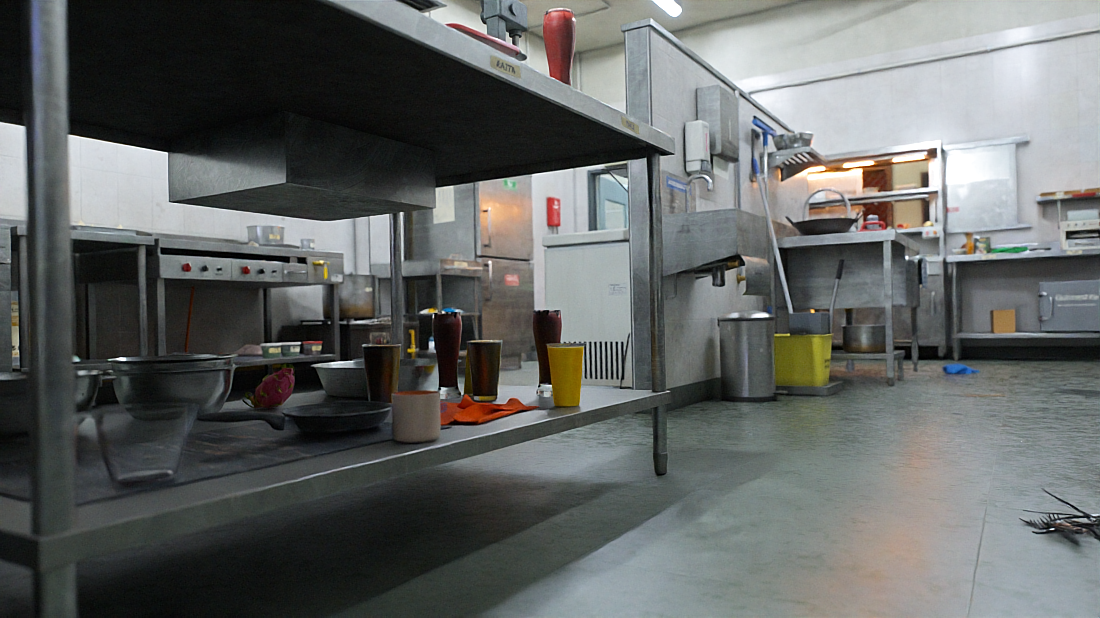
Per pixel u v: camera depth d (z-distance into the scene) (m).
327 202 1.943
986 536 1.413
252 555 1.397
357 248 5.853
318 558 1.370
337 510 1.719
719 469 2.080
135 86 1.469
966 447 2.329
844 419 2.996
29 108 0.749
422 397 1.254
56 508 0.750
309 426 1.347
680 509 1.660
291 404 1.914
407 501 1.790
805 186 5.642
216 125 1.768
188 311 4.678
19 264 3.237
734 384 3.681
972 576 1.203
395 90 1.531
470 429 1.405
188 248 3.857
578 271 3.917
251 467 1.064
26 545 0.743
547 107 1.679
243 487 0.945
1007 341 6.549
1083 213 6.125
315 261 4.528
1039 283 5.994
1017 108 6.501
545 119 1.780
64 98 0.766
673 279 3.454
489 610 1.107
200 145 1.818
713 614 1.073
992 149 6.568
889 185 8.301
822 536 1.436
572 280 3.936
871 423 2.873
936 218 6.755
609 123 1.728
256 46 1.273
